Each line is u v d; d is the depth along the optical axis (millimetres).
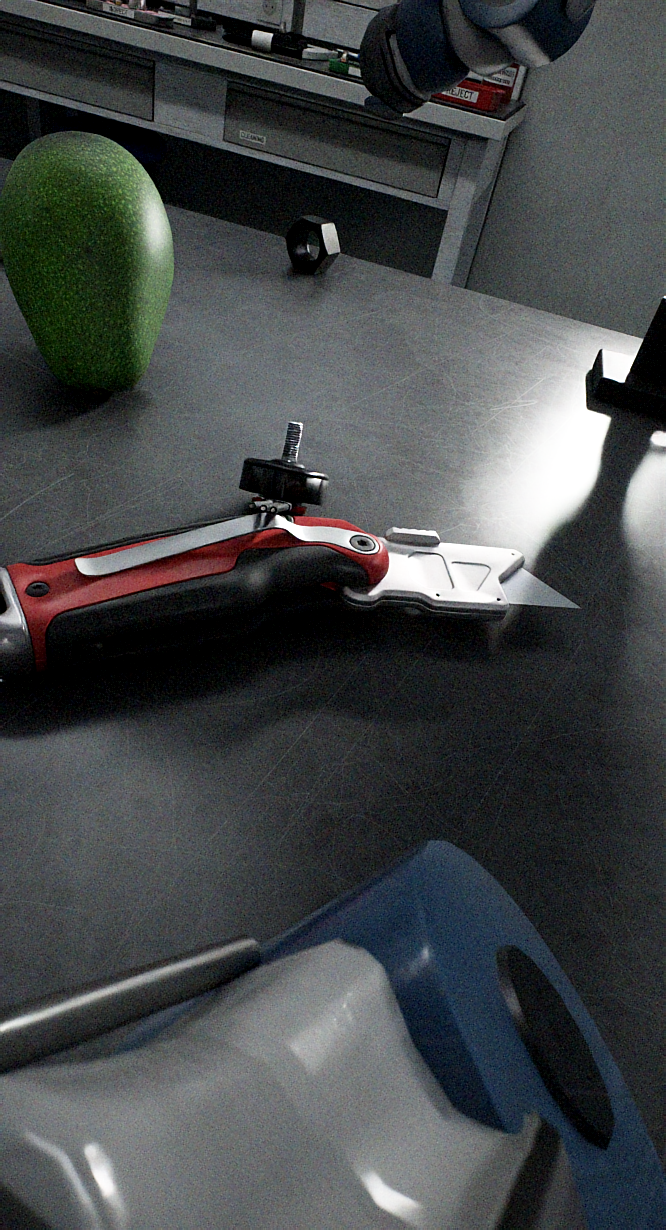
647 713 199
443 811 161
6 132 2711
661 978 141
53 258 249
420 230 2516
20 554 201
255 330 361
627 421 361
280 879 142
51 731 158
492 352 402
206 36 1793
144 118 1853
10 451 238
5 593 163
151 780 154
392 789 163
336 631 201
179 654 183
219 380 309
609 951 143
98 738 159
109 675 173
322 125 1761
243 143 1813
